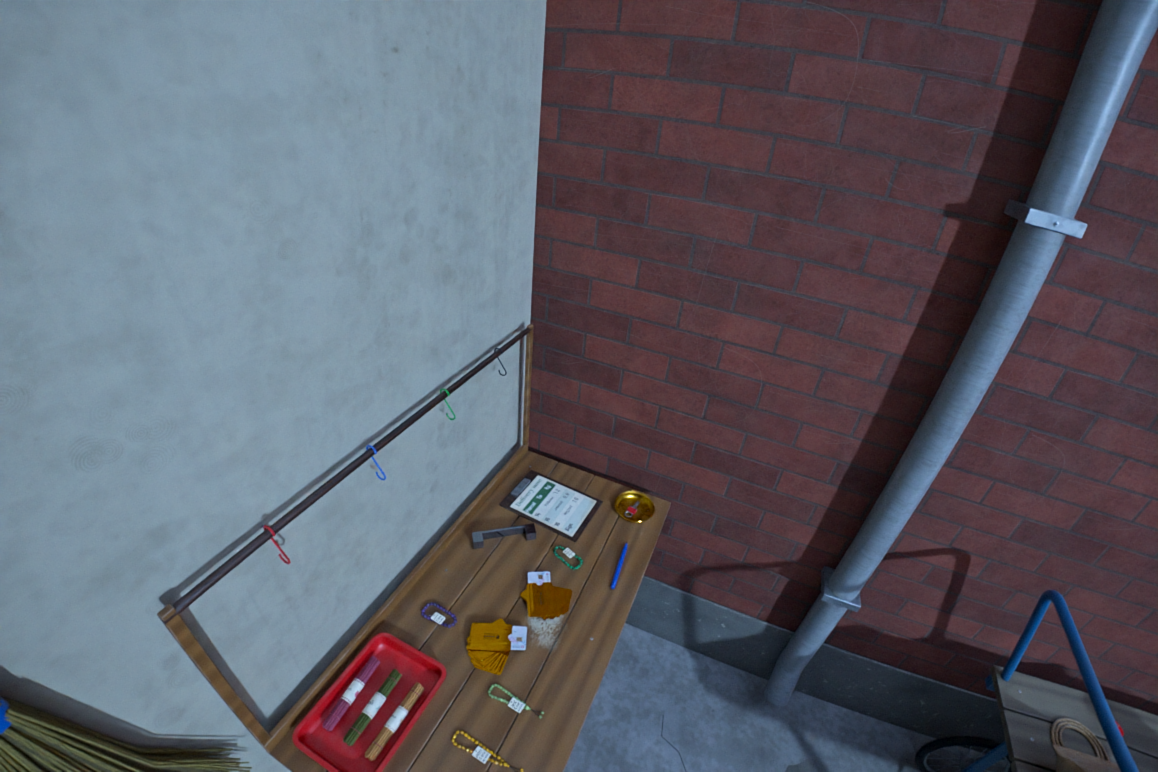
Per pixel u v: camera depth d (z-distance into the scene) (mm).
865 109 788
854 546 1115
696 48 853
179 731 566
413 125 700
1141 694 1017
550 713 813
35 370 353
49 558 390
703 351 1131
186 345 482
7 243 312
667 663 1601
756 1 778
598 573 1086
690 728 1416
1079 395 826
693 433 1245
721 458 1244
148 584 495
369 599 937
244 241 512
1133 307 723
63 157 331
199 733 599
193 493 530
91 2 311
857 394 1024
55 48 301
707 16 820
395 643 875
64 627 411
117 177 375
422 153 737
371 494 860
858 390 1020
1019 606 1071
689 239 1026
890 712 1407
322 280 632
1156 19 502
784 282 985
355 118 600
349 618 889
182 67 394
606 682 1529
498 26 806
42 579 386
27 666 381
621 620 988
